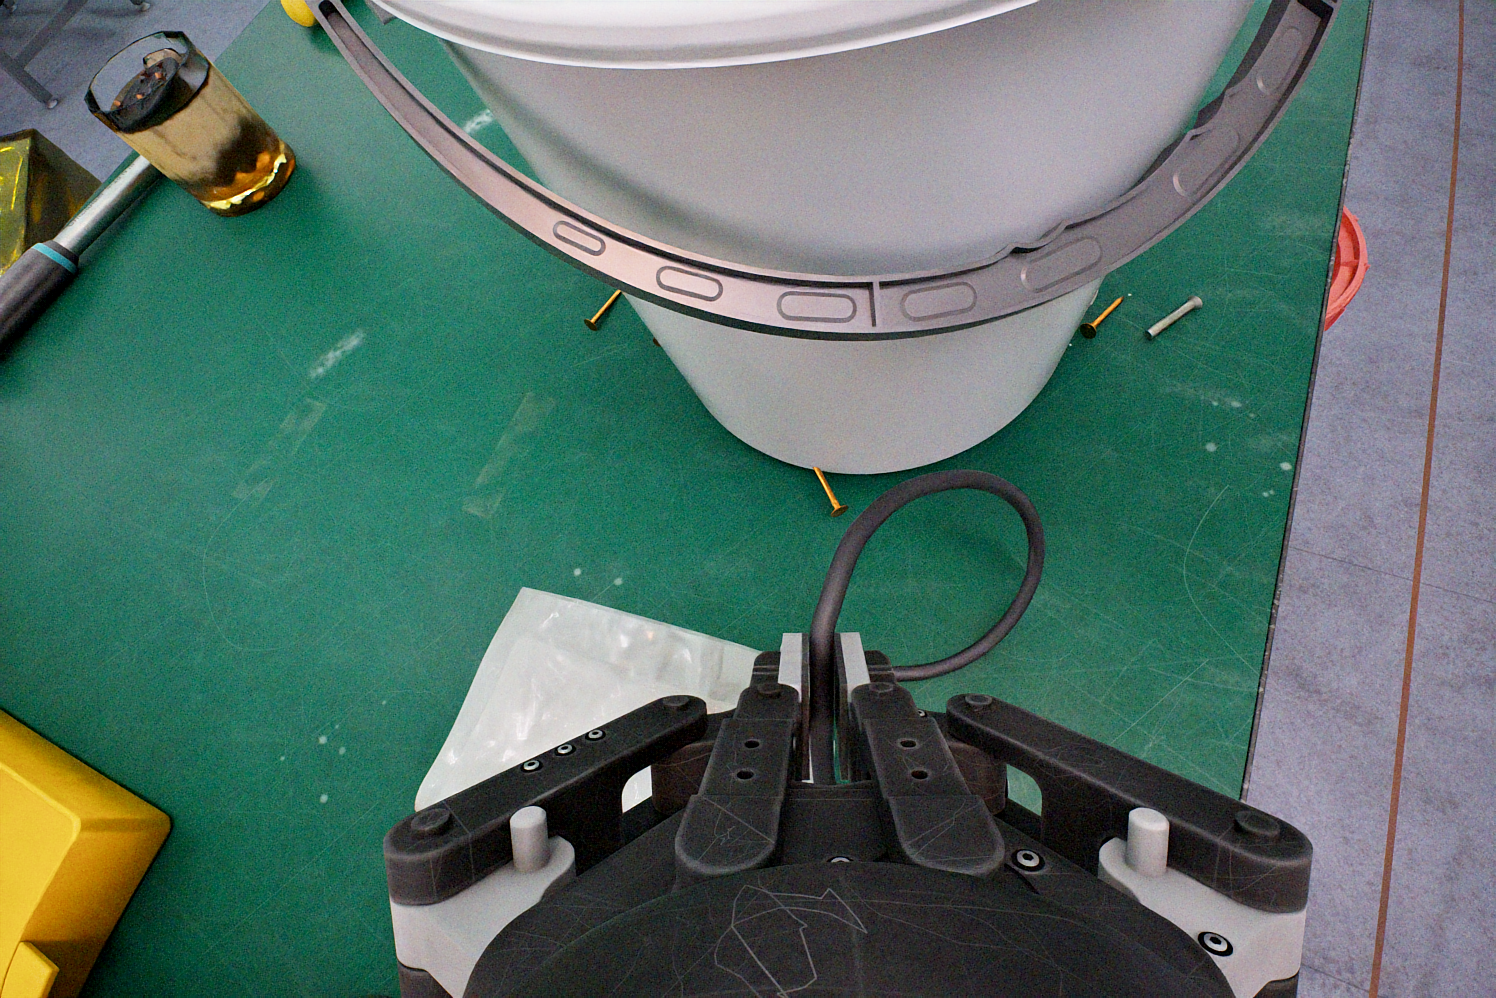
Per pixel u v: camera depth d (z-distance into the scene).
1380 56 1.388
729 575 0.334
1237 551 0.297
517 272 0.441
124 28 2.405
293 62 0.589
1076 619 0.298
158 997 0.302
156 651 0.374
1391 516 1.041
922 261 0.182
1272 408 0.319
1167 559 0.301
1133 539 0.307
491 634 0.343
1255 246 0.354
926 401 0.263
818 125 0.138
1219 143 0.185
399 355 0.430
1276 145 0.377
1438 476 1.052
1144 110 0.161
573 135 0.161
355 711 0.340
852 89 0.130
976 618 0.305
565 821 0.105
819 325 0.168
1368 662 0.970
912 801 0.085
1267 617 0.284
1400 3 1.435
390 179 0.502
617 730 0.122
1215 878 0.088
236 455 0.421
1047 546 0.312
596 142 0.159
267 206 0.515
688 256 0.163
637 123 0.147
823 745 0.175
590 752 0.114
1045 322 0.242
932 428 0.289
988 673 0.295
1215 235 0.361
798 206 0.161
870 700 0.133
